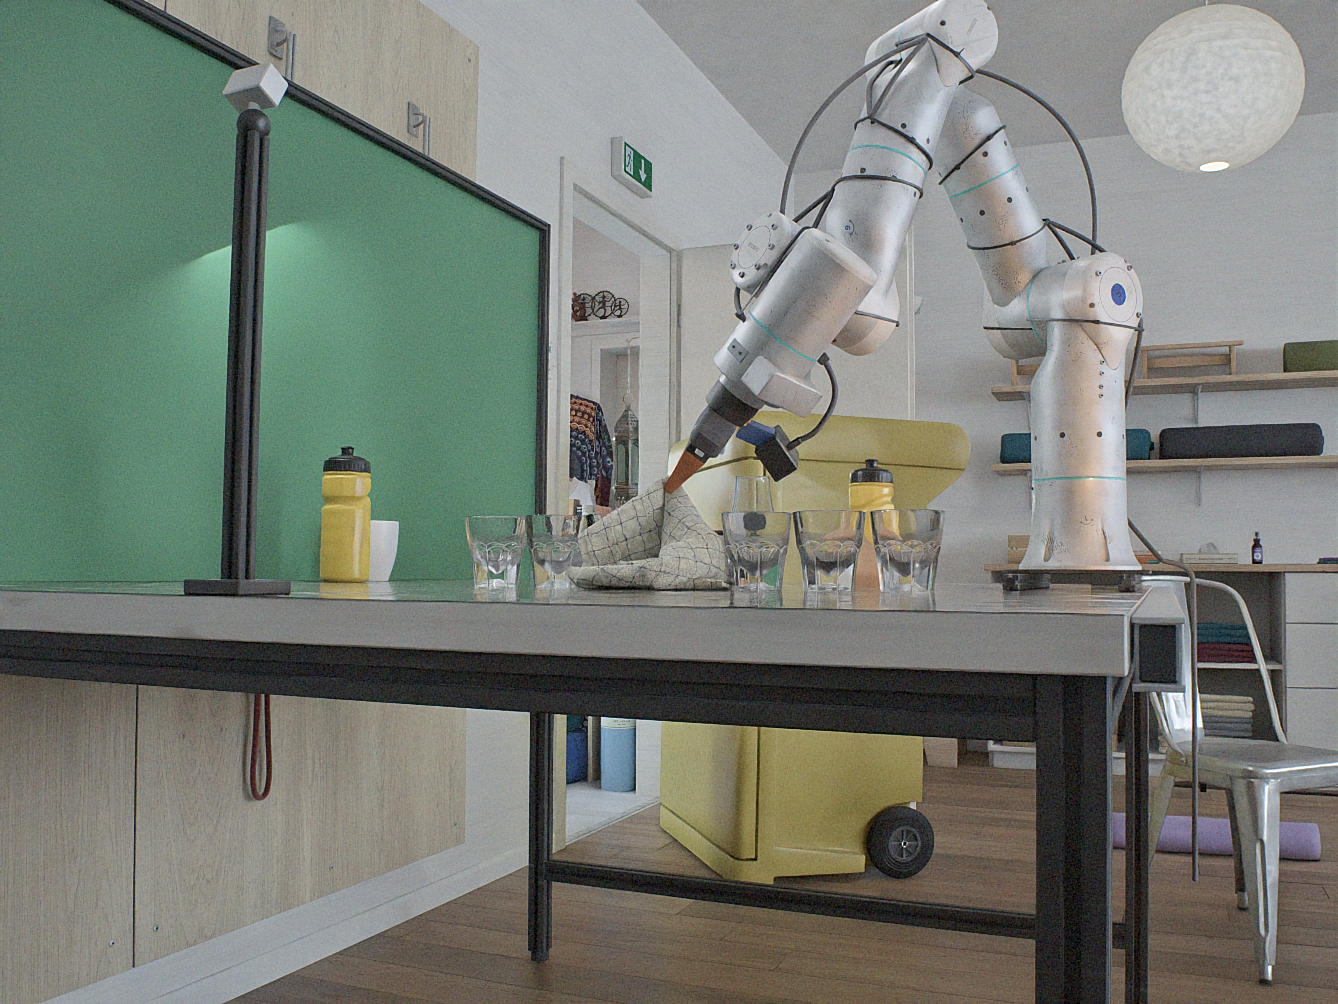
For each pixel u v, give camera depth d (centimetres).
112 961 198.9
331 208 199.8
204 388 172.5
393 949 259.7
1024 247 157.8
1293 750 270.8
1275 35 337.4
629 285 642.9
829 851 318.5
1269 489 514.3
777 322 129.2
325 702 254.0
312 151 195.3
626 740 452.8
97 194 154.8
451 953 257.8
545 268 265.6
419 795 286.0
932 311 577.6
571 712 77.3
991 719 66.6
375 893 272.9
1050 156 559.3
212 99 174.2
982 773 494.7
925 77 144.0
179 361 168.1
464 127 309.5
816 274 126.9
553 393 359.6
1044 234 159.5
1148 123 356.3
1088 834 64.1
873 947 264.1
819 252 126.6
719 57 469.7
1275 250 518.3
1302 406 510.8
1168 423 532.4
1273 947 237.8
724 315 441.0
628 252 644.3
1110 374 152.9
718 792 327.8
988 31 146.2
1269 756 263.7
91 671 95.2
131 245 160.1
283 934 243.3
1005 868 335.1
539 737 256.3
